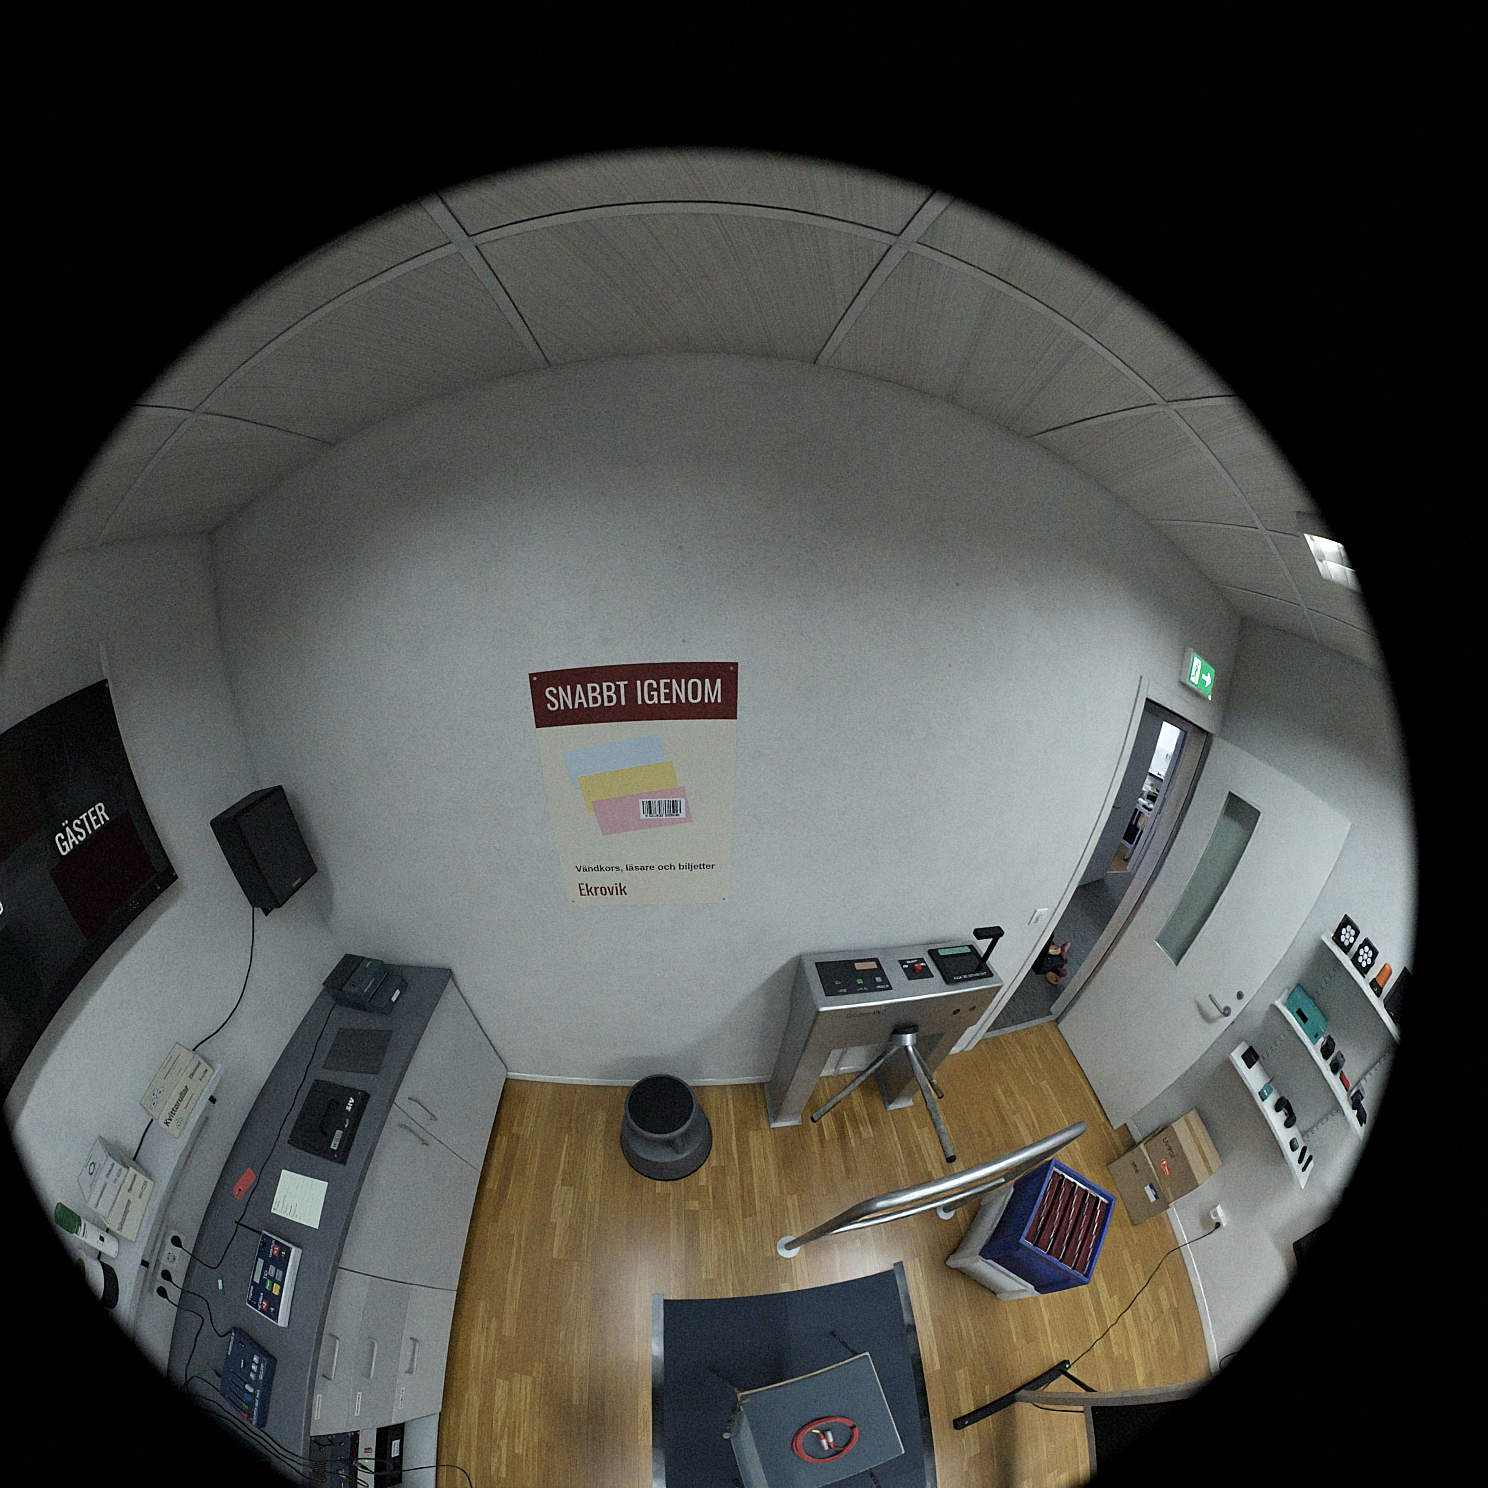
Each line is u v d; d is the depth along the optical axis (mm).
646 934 1316
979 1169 657
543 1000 1513
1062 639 748
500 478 575
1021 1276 696
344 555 604
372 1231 655
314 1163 667
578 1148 1601
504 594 740
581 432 531
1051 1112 1462
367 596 683
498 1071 1720
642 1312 980
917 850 1155
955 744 959
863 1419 376
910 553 686
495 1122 1669
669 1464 397
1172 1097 956
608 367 428
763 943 1352
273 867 822
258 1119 704
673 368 439
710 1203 1394
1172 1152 716
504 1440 396
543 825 1085
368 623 724
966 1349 631
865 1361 549
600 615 789
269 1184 552
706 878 1194
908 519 637
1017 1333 598
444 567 681
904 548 681
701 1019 1586
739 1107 1795
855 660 849
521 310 211
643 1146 1450
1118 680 781
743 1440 294
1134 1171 887
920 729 940
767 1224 1298
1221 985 763
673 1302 1019
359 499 524
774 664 861
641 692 893
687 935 1322
